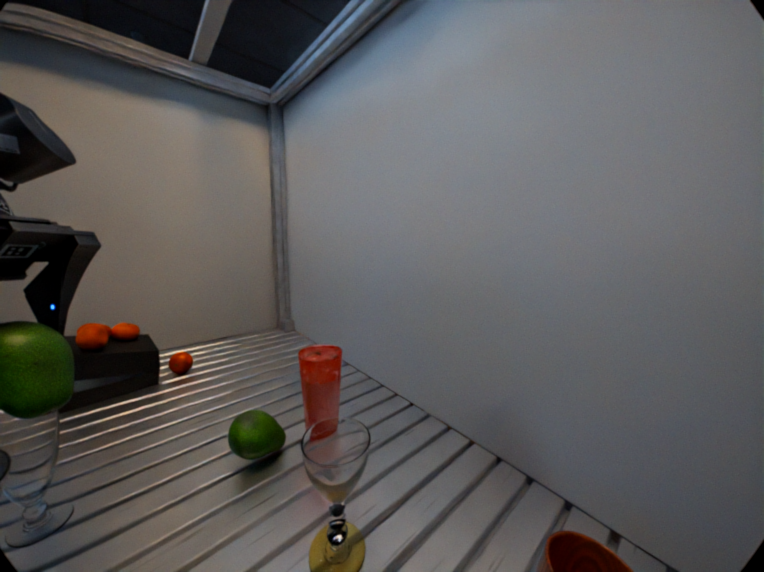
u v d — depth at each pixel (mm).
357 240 698
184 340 891
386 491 394
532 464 417
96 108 712
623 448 334
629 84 302
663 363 301
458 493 393
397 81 550
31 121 291
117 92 732
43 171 303
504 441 447
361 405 592
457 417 514
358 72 637
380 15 557
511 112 394
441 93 477
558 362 377
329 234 797
